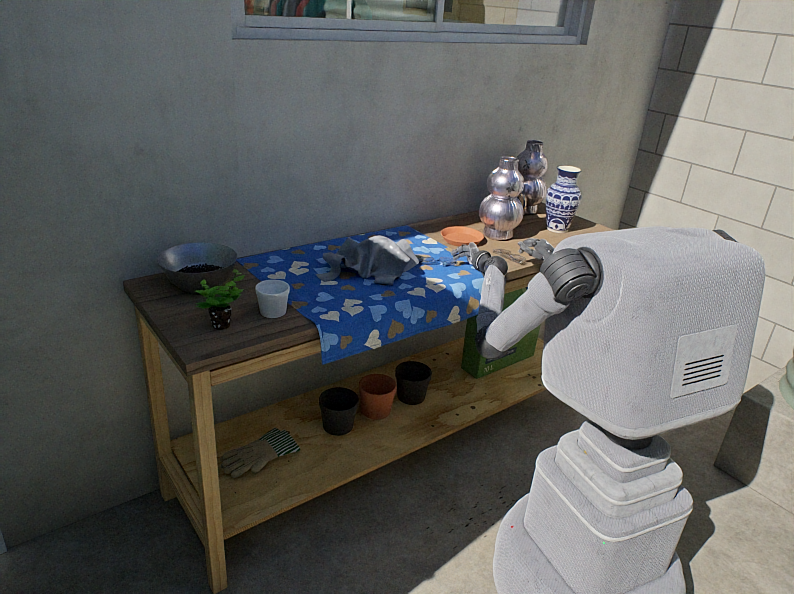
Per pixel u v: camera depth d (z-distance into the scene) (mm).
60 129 1547
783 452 2269
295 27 1857
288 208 2045
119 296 1814
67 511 1999
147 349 1860
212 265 1845
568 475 1731
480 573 1964
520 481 2349
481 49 2272
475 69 2294
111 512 2078
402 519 2140
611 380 1410
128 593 1814
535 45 2431
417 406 2365
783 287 2759
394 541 2053
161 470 2073
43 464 1883
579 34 2611
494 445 2526
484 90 2363
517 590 1779
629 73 2873
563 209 2352
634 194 3249
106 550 1942
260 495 1903
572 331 1512
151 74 1624
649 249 1391
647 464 1616
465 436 2564
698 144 2921
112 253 1751
